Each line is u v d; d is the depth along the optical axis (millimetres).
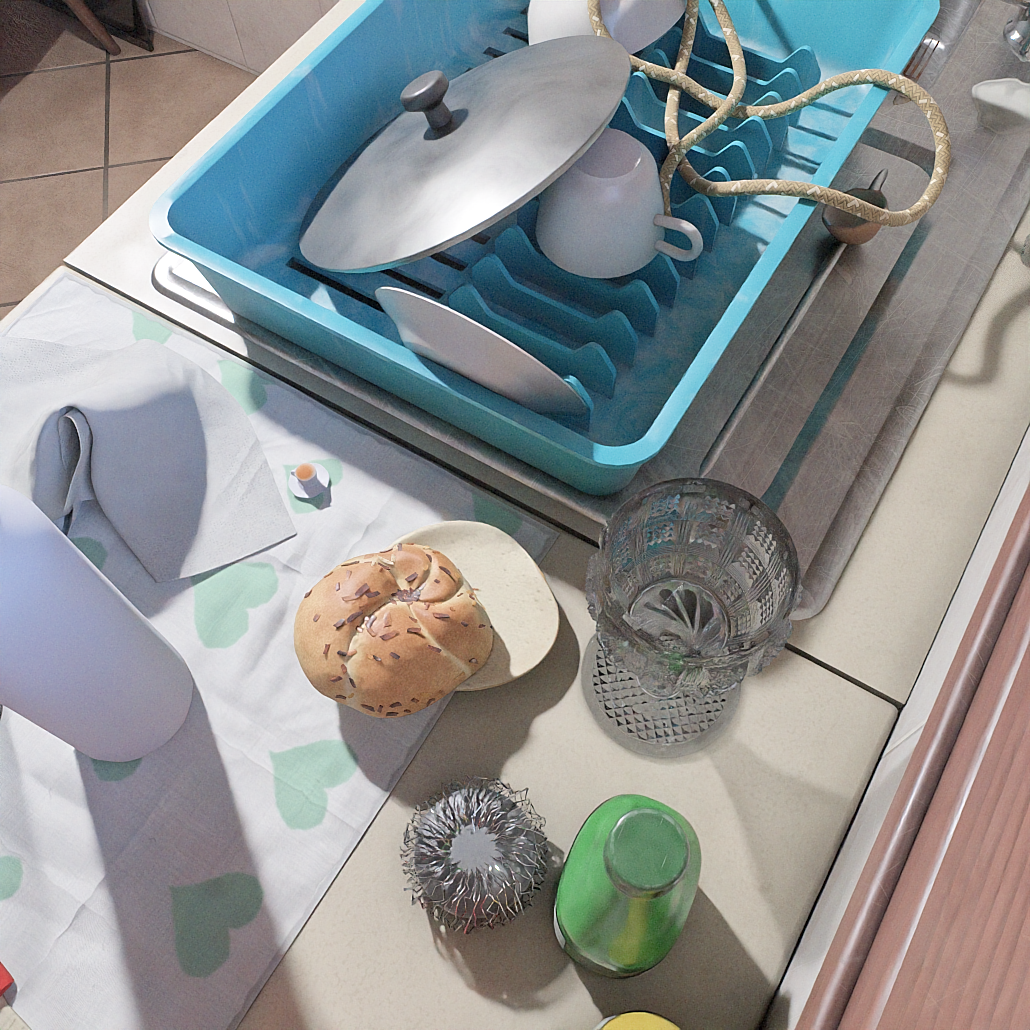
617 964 398
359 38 672
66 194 1965
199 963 470
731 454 602
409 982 465
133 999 463
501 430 560
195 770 513
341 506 585
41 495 549
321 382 629
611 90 565
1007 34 762
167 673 493
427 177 577
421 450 605
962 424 604
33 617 372
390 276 674
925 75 986
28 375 632
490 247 669
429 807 472
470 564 553
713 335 537
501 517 579
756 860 487
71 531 580
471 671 514
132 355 604
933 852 247
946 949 204
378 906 481
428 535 555
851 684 529
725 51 731
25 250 1897
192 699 531
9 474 592
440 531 556
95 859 493
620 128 694
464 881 456
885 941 248
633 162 558
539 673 535
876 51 714
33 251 1896
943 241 670
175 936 475
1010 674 266
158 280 666
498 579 548
